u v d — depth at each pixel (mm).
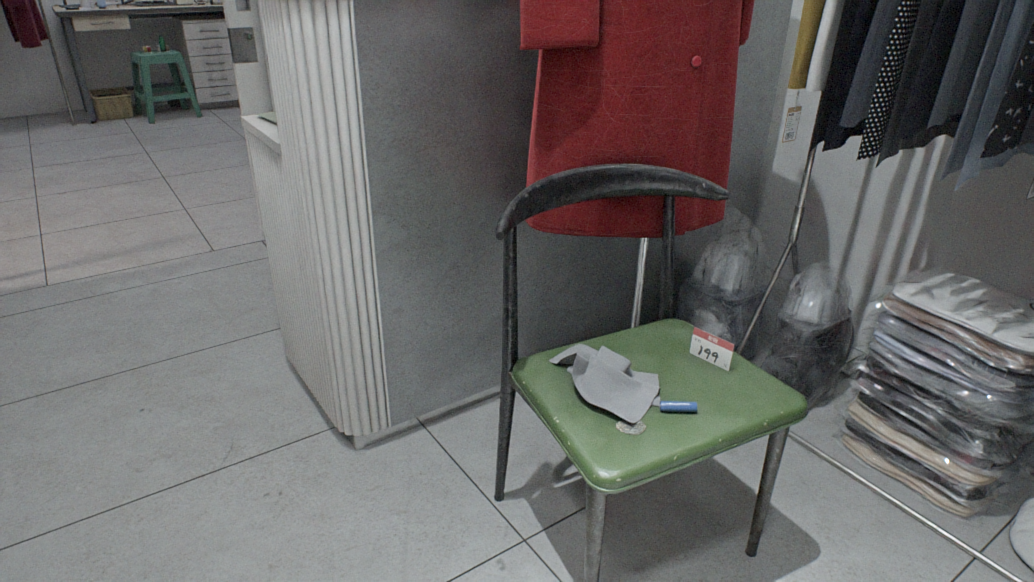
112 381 1929
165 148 4155
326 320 1518
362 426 1648
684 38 1300
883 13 1272
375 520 1483
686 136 1393
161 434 1725
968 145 1254
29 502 1501
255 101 2651
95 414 1791
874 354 1588
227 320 2259
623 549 1425
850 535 1469
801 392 1831
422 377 1687
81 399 1849
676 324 1452
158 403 1842
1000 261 1759
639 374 1267
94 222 3029
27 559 1360
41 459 1628
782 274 2344
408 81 1357
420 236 1520
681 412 1170
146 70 4610
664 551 1422
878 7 1259
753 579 1360
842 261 2141
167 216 3112
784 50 2121
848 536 1466
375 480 1595
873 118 1325
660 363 1308
